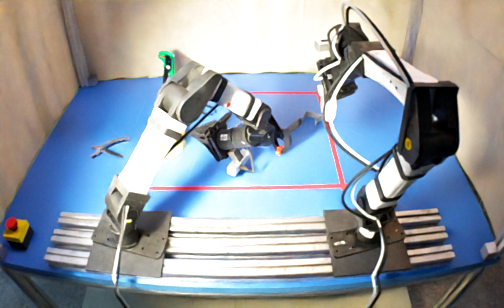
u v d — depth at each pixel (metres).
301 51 1.461
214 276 0.759
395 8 1.310
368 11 1.324
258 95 1.383
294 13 1.349
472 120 0.971
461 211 0.901
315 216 0.875
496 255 0.745
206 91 0.714
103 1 1.296
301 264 0.770
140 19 1.359
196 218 0.879
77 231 0.838
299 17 1.362
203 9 1.339
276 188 1.007
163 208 0.957
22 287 0.916
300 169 1.064
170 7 1.330
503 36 0.747
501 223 0.790
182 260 0.783
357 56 0.636
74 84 1.450
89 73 1.518
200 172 1.063
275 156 1.111
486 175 0.900
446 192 0.963
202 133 0.977
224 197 0.986
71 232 0.835
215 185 1.022
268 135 0.985
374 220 0.727
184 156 1.120
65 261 0.764
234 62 1.502
